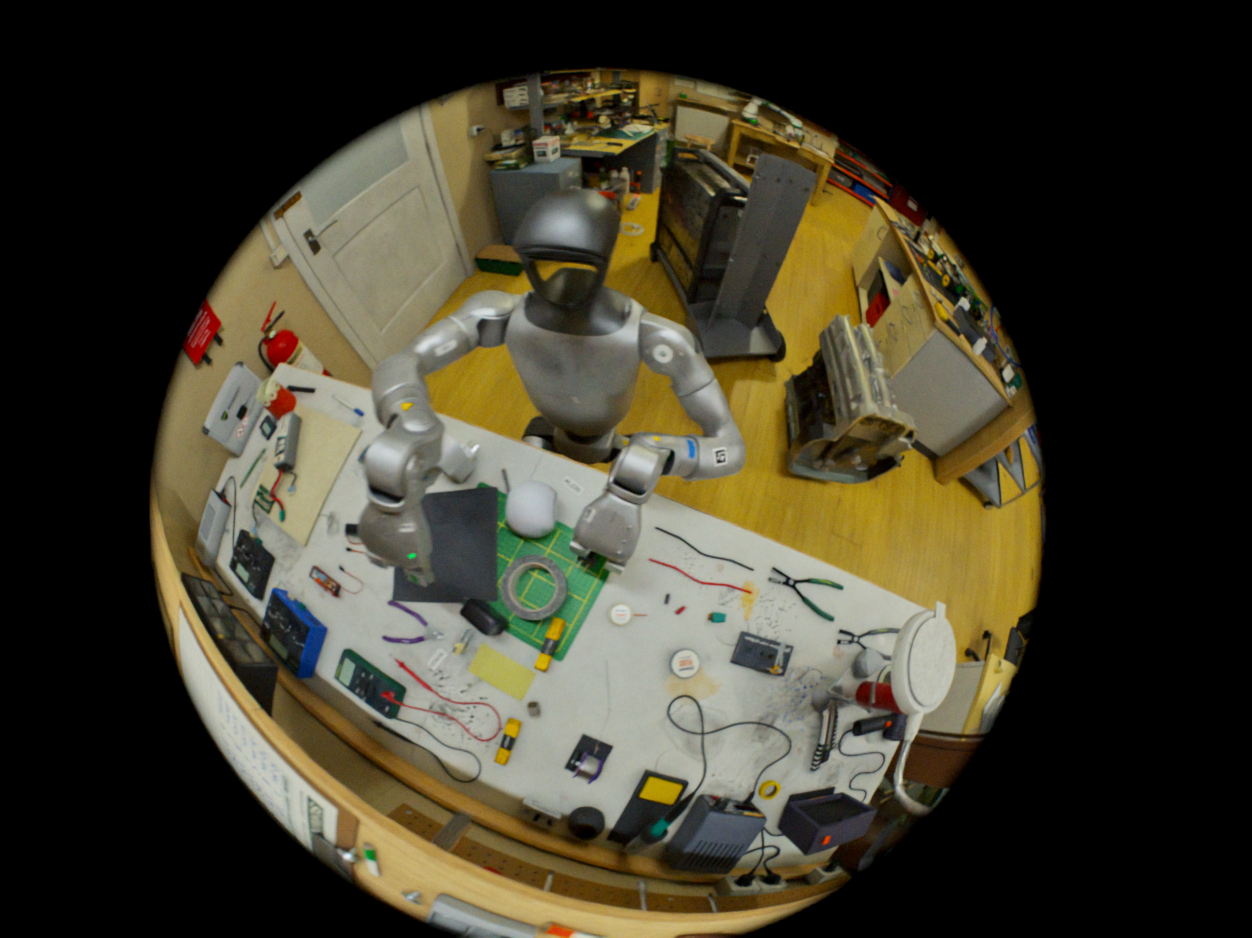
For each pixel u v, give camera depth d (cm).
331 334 127.5
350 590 66.4
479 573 67.1
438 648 63.7
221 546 68.6
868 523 156.3
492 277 200.7
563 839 51.6
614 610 64.6
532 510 61.6
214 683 17.1
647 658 63.3
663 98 184.7
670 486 161.8
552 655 62.2
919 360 116.9
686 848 44.8
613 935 12.8
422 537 37.9
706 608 65.5
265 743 16.3
